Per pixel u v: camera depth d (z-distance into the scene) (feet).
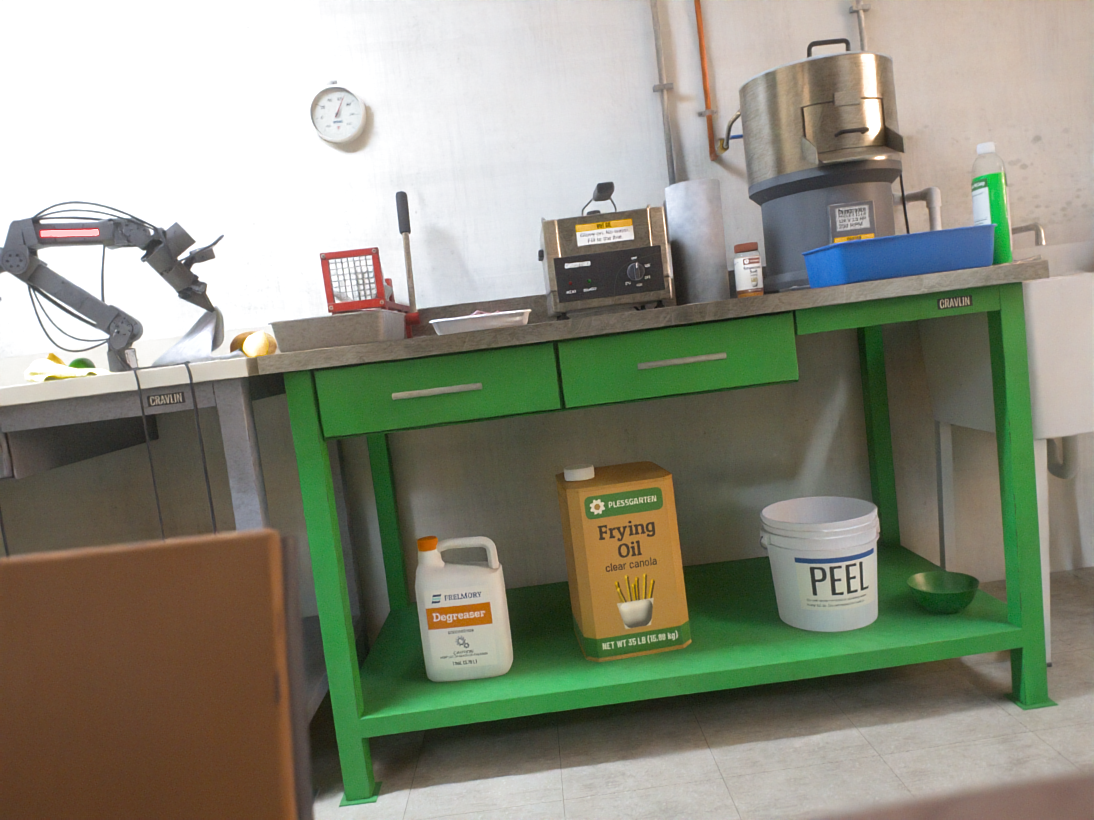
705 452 7.613
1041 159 7.493
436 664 5.659
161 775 1.369
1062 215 7.541
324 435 5.123
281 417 7.457
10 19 7.100
